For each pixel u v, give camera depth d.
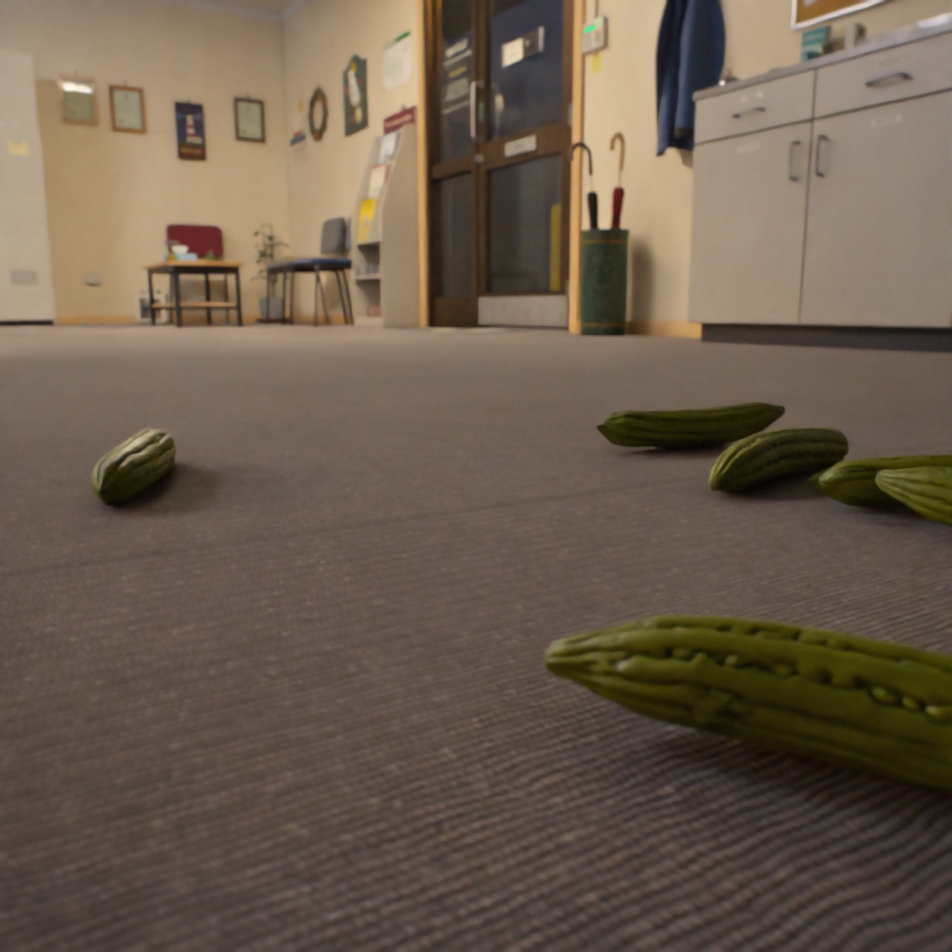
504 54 4.822
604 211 4.223
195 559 0.451
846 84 2.595
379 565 0.440
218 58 7.342
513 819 0.221
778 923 0.184
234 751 0.255
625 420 0.768
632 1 3.919
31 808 0.227
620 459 0.746
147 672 0.311
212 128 7.407
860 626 0.355
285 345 3.037
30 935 0.181
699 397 1.259
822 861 0.204
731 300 3.054
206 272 6.692
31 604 0.383
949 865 0.203
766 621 0.252
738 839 0.213
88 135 6.930
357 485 0.638
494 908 0.189
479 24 5.001
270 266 6.778
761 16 3.337
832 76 2.632
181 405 1.166
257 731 0.268
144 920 0.185
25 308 6.423
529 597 0.391
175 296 5.837
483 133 5.079
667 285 3.910
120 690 0.296
